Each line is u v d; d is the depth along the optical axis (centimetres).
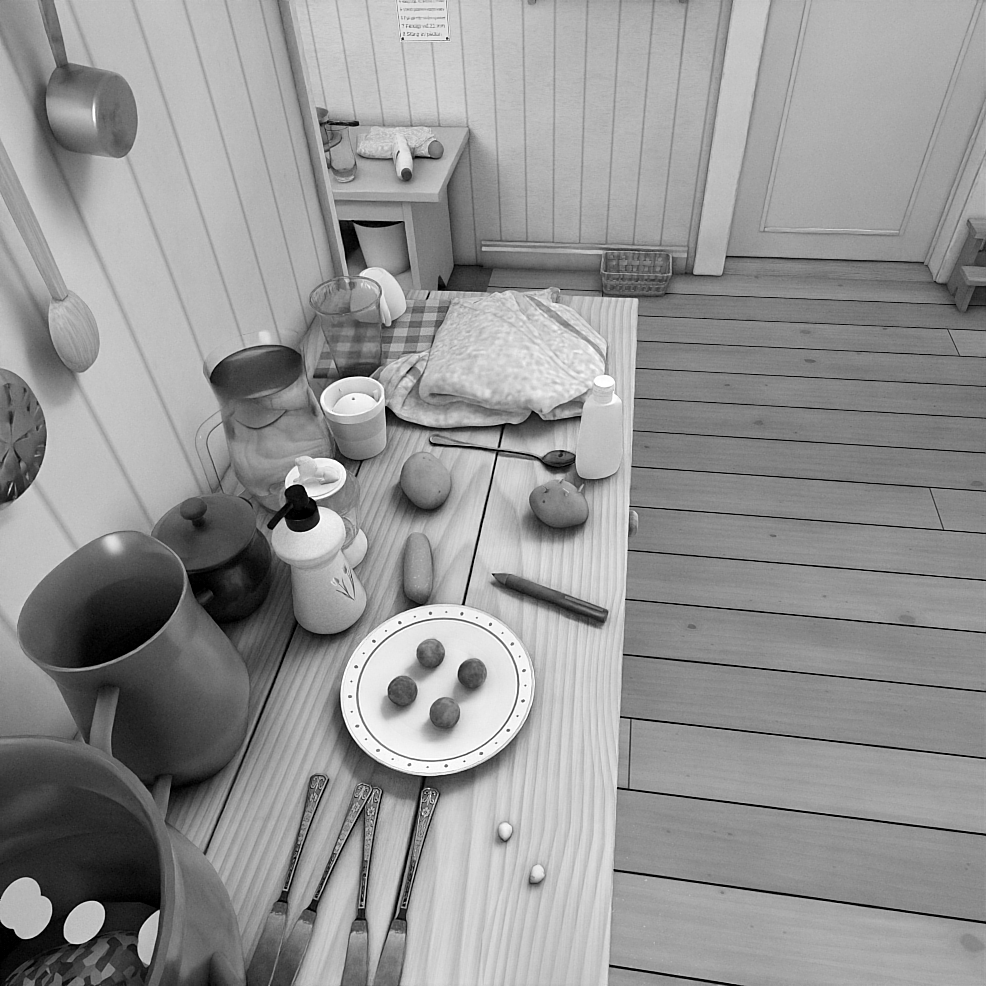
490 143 259.6
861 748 151.4
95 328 67.0
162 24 78.0
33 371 64.2
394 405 100.9
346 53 246.6
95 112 61.9
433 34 238.8
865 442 213.2
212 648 62.5
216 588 75.1
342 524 72.8
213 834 65.2
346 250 275.5
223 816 66.1
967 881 133.6
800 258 283.2
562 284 279.4
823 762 149.7
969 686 159.7
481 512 90.1
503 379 99.0
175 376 85.0
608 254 277.3
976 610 172.8
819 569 182.9
